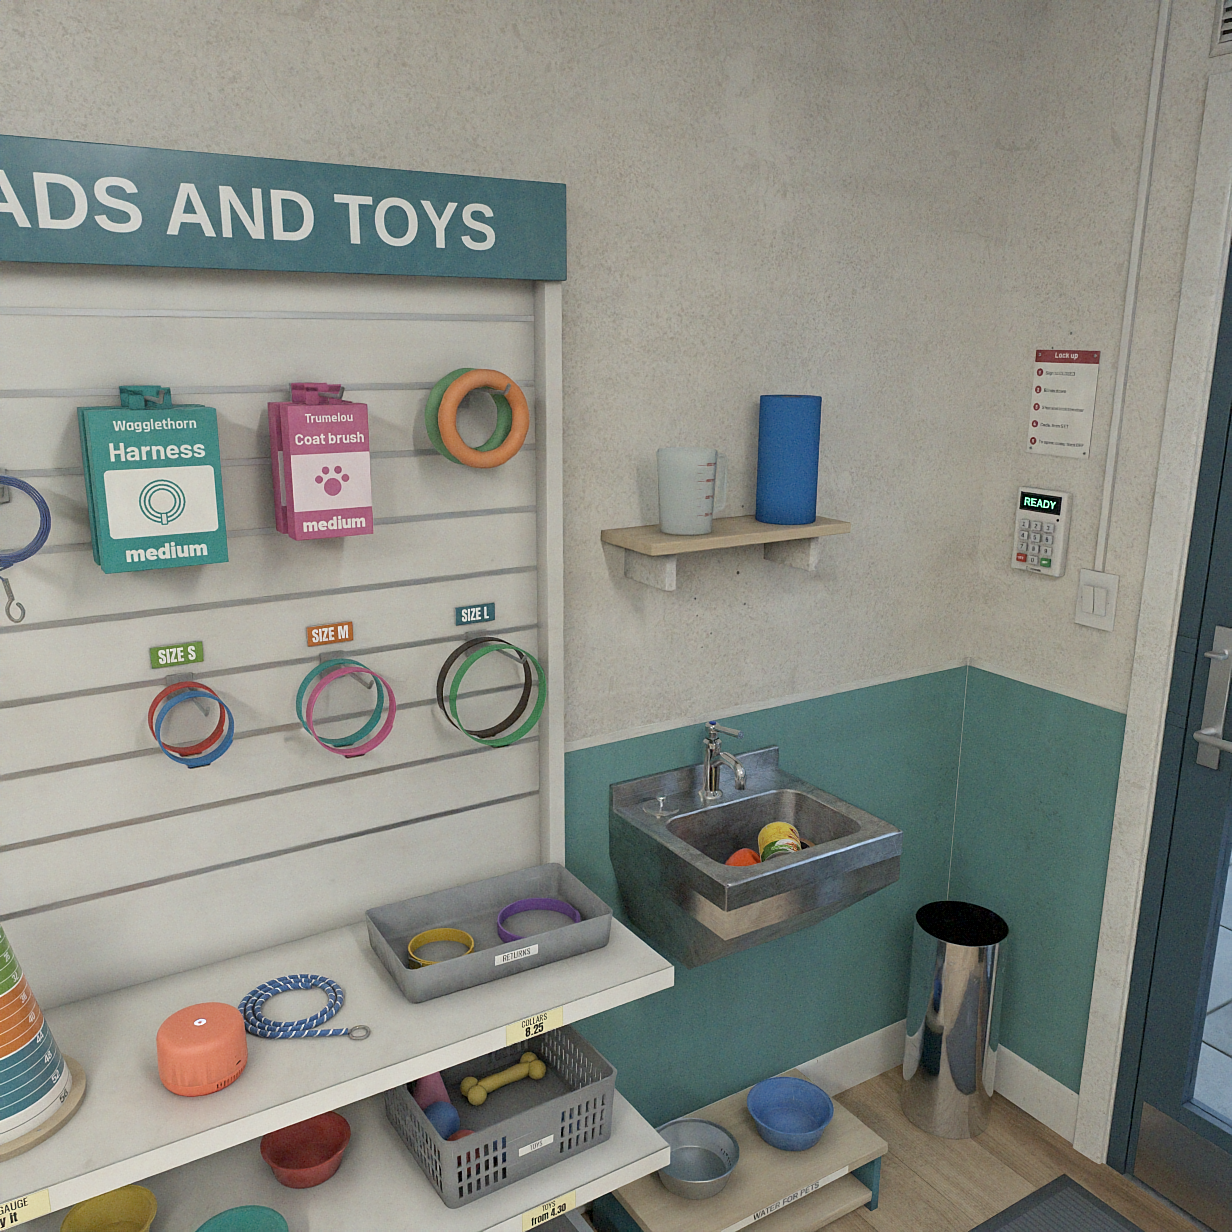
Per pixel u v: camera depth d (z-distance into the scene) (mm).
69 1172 1279
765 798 2165
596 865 2107
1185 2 1963
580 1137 1755
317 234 1504
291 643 1662
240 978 1662
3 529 1428
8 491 1417
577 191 1791
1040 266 2273
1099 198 2145
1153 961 2262
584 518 1929
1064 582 2319
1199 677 2099
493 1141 1743
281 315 1552
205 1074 1395
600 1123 1772
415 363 1672
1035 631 2395
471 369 1666
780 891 1866
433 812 1853
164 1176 1710
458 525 1766
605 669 2022
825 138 2031
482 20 1652
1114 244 2131
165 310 1473
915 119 2134
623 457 1945
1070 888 2403
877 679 2410
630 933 1793
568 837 2058
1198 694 2105
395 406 1669
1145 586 2148
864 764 2448
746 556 2142
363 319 1616
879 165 2111
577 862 2081
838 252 2103
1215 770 2095
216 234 1437
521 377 1770
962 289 2298
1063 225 2217
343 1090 1430
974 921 2549
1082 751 2334
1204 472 2040
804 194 2032
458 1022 1560
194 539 1444
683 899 1915
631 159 1831
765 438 1998
